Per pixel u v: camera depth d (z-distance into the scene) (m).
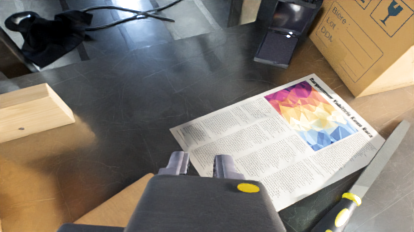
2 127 0.429
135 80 0.543
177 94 0.530
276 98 0.532
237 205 0.068
